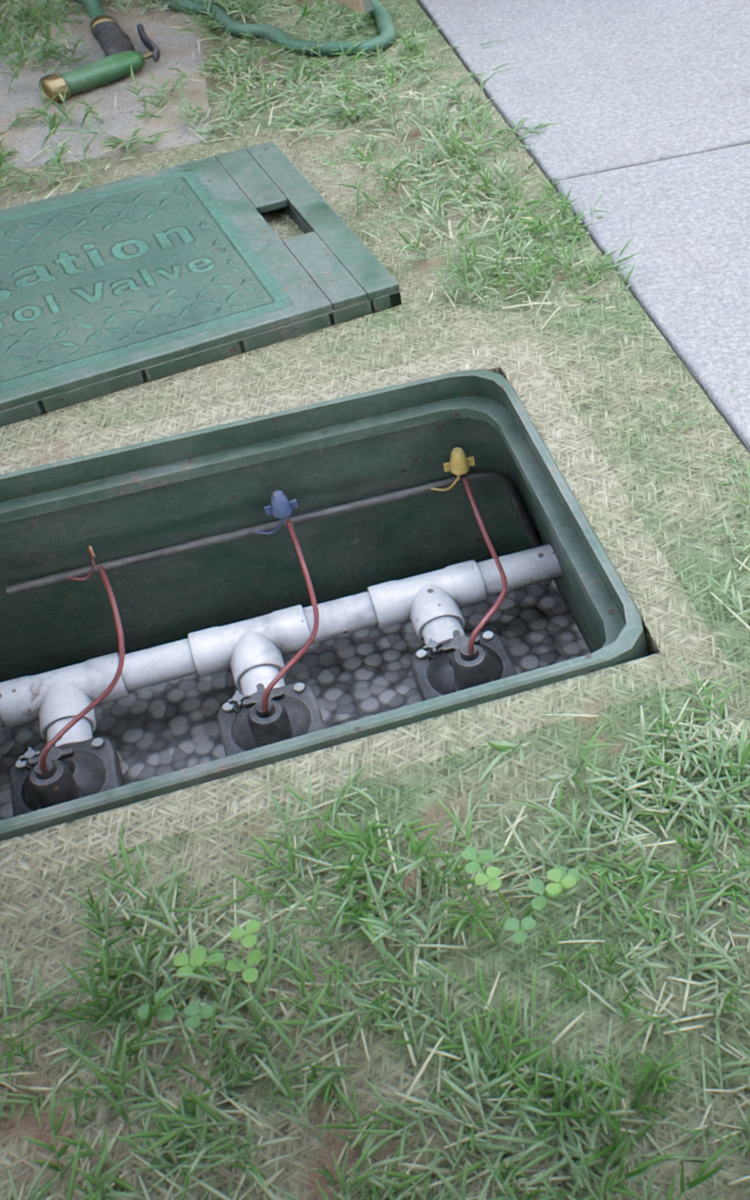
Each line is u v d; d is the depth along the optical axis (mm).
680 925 829
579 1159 719
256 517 1280
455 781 913
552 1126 725
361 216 1472
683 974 800
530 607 1391
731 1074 752
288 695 1155
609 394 1220
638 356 1254
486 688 962
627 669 982
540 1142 715
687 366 1242
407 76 1704
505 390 1220
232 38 1832
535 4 1857
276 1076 754
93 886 860
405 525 1358
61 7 1870
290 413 1204
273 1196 704
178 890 856
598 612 1051
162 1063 773
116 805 903
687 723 937
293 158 1574
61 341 1266
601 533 1089
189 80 1727
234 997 801
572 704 959
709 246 1382
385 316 1328
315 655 1350
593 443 1174
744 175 1489
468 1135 730
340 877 841
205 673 1239
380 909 819
